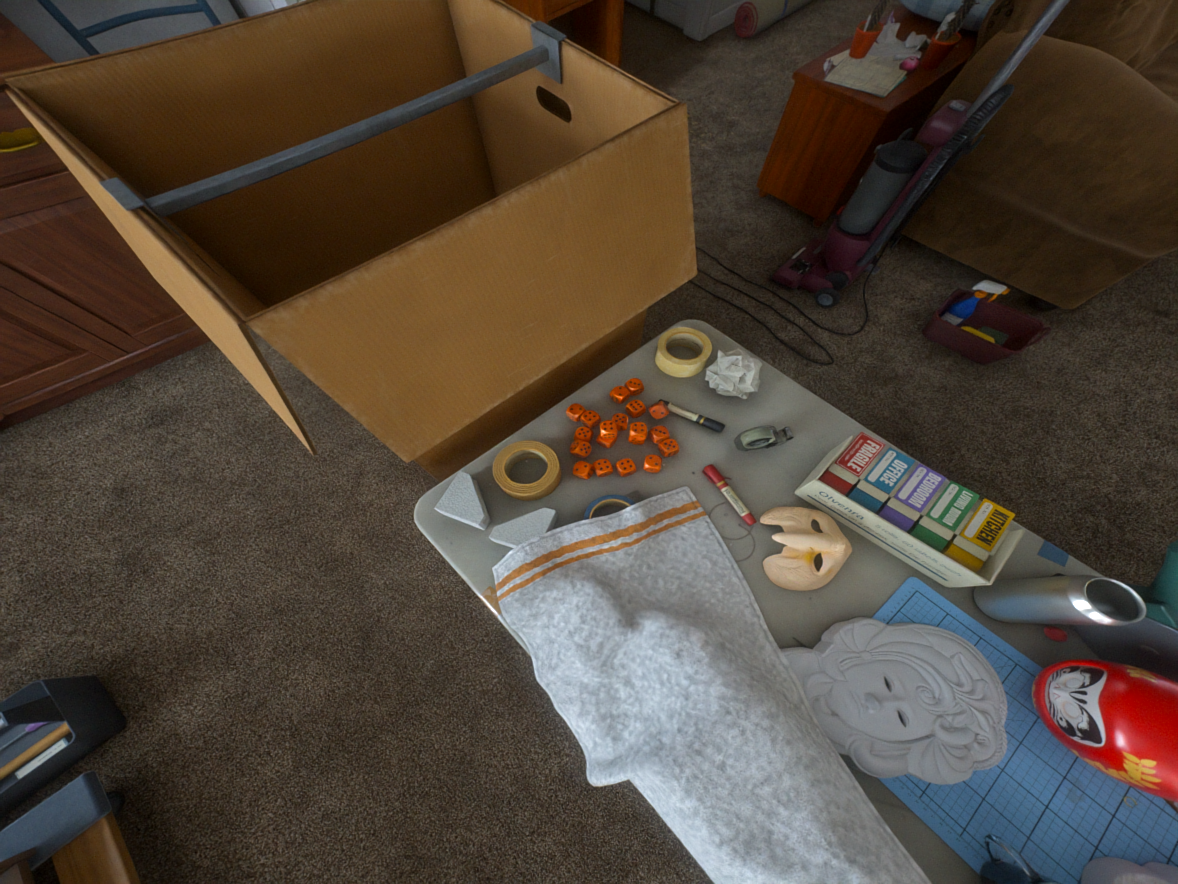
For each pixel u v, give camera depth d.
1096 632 0.671
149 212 0.565
